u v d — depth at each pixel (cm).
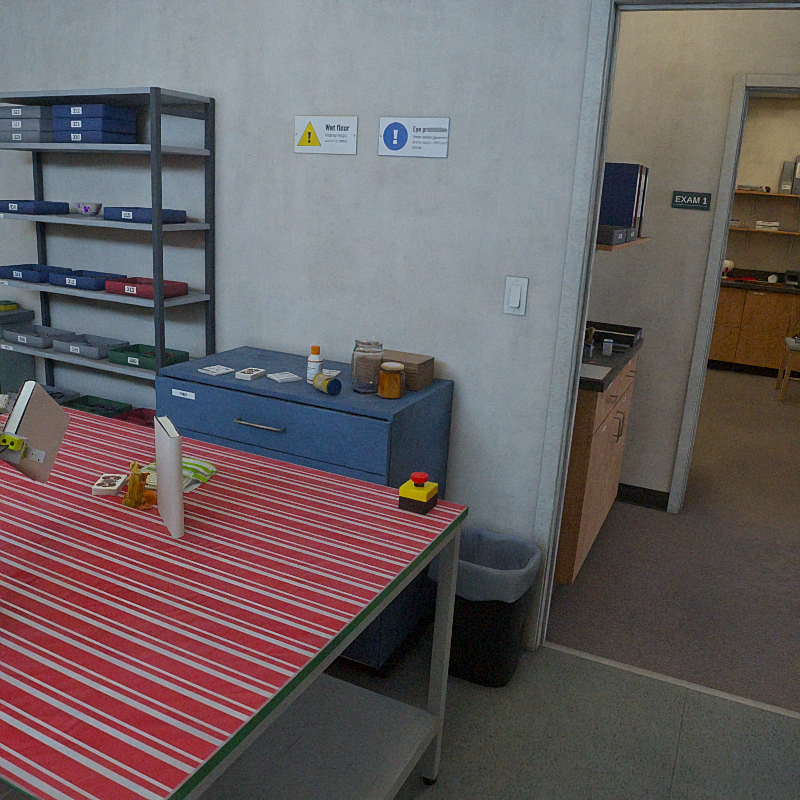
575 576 280.8
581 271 216.8
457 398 243.9
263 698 103.4
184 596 127.7
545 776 195.7
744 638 264.6
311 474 185.7
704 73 323.1
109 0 269.0
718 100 323.1
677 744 209.6
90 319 308.8
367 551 148.0
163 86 266.9
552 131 212.0
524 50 210.2
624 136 343.7
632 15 330.2
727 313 694.2
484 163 222.7
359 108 236.0
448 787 190.3
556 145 212.4
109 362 272.5
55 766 88.1
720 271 343.2
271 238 261.2
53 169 299.6
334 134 241.3
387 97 231.2
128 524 152.8
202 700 102.1
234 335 277.6
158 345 255.2
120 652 111.2
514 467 240.5
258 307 270.1
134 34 267.4
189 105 263.8
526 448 237.3
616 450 330.9
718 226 333.7
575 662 246.5
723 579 307.2
